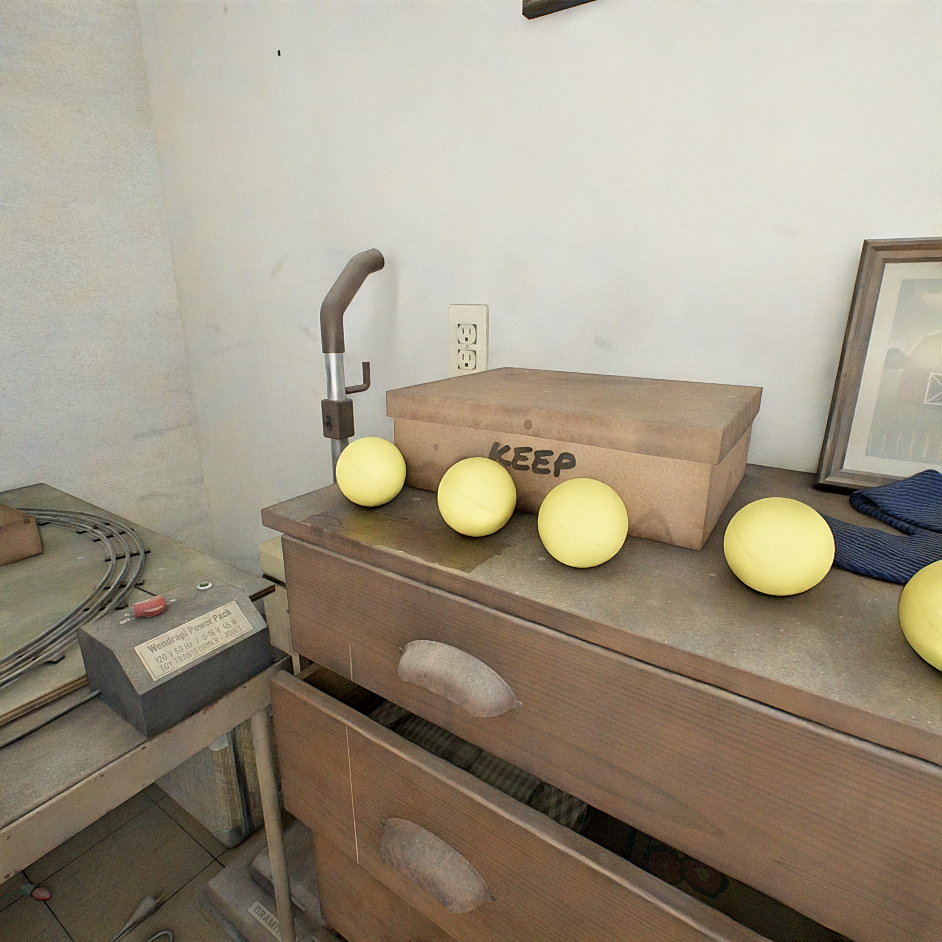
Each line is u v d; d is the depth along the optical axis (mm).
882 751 277
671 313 699
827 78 562
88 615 652
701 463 429
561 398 537
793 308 626
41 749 483
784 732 301
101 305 1168
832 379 621
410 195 872
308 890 956
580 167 718
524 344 824
